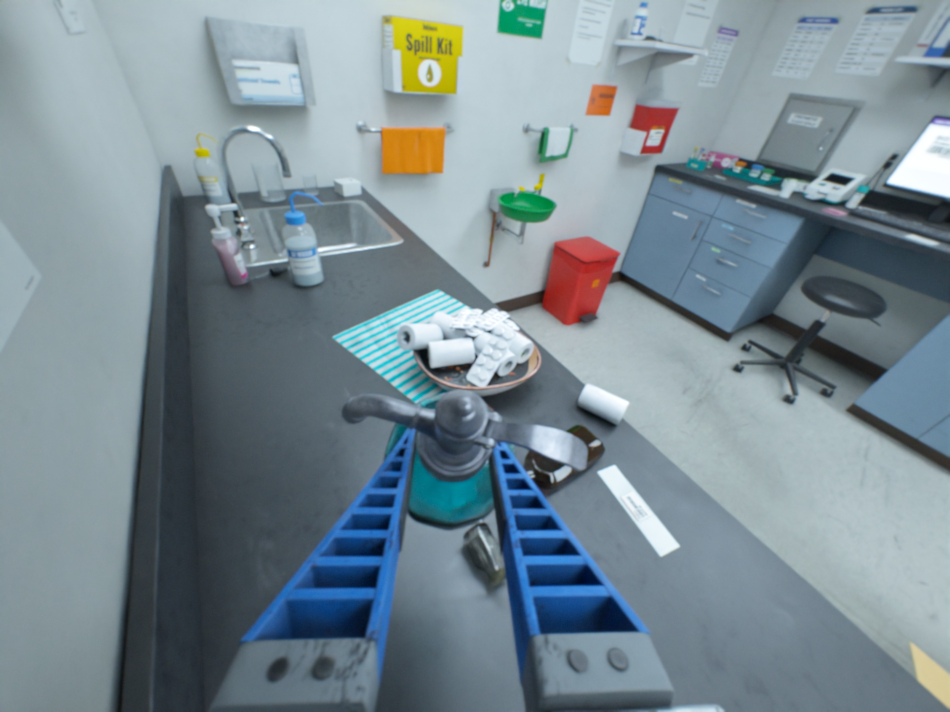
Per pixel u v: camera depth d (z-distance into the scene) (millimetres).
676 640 399
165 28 1059
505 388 611
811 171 2300
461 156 1749
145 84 1100
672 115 2156
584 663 84
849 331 2359
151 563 326
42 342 315
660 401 2003
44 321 327
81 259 436
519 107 1759
